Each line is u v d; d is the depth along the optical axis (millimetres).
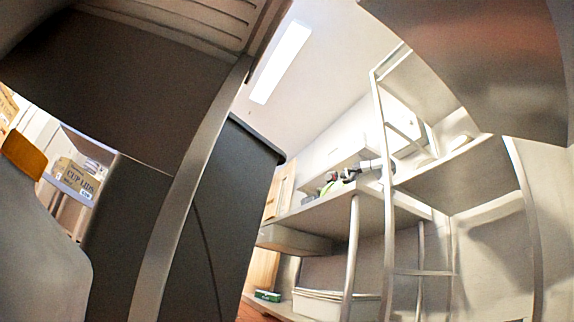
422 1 153
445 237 923
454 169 569
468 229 807
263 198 643
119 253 316
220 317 427
